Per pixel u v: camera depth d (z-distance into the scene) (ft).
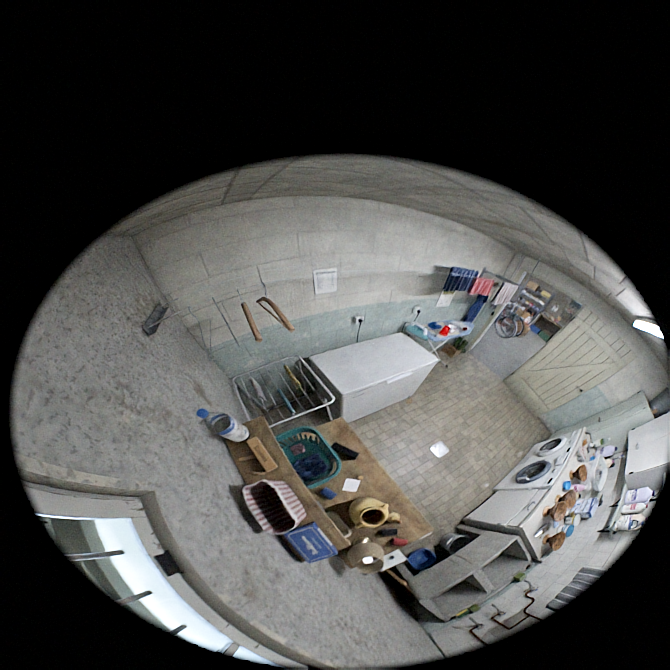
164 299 1.784
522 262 3.117
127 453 0.678
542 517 2.434
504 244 2.507
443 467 6.062
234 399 4.078
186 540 0.645
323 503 3.307
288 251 2.147
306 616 0.613
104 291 0.470
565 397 5.056
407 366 4.846
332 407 6.115
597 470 2.503
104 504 0.366
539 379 6.086
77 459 0.306
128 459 0.664
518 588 1.214
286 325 1.803
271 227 1.489
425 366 5.026
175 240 0.920
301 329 4.333
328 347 5.495
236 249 1.687
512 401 7.629
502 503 4.138
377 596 1.991
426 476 5.912
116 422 0.686
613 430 2.456
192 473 1.224
